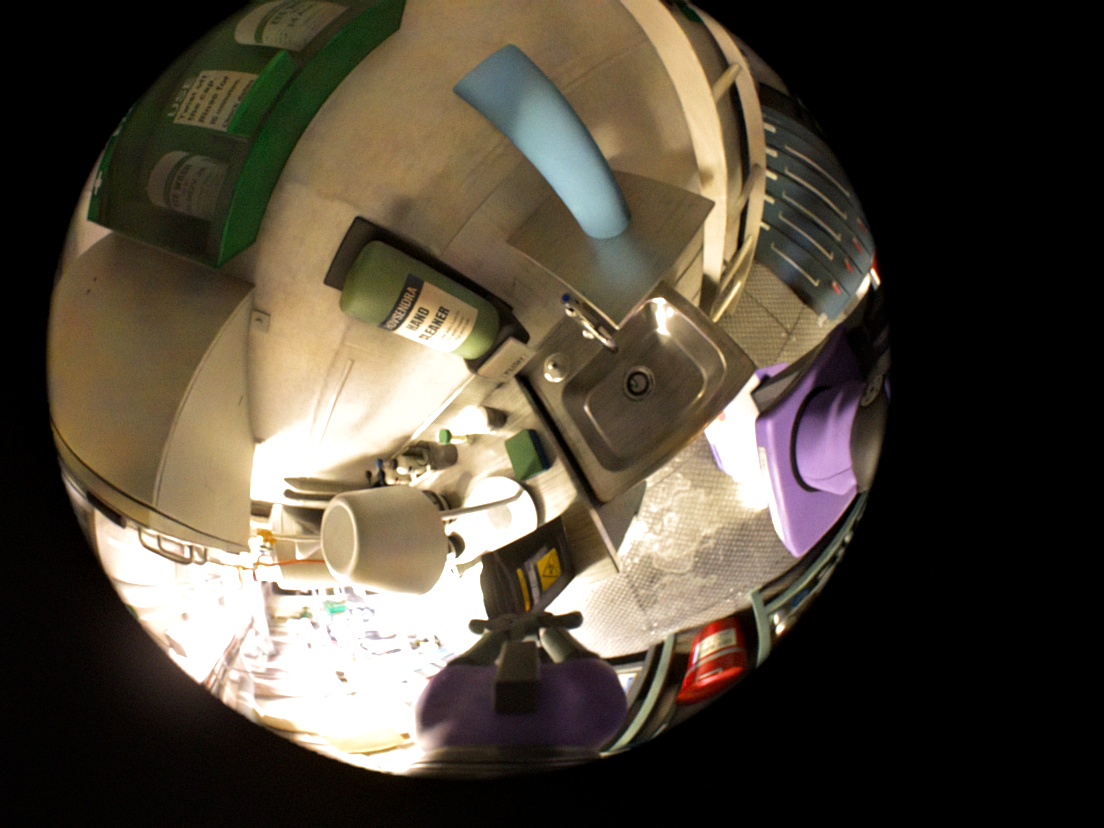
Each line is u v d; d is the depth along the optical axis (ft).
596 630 1.663
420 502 0.889
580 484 1.166
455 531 1.653
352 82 0.296
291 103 0.194
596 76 0.361
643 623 1.189
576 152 0.354
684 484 2.084
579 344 1.545
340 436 1.702
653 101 0.406
